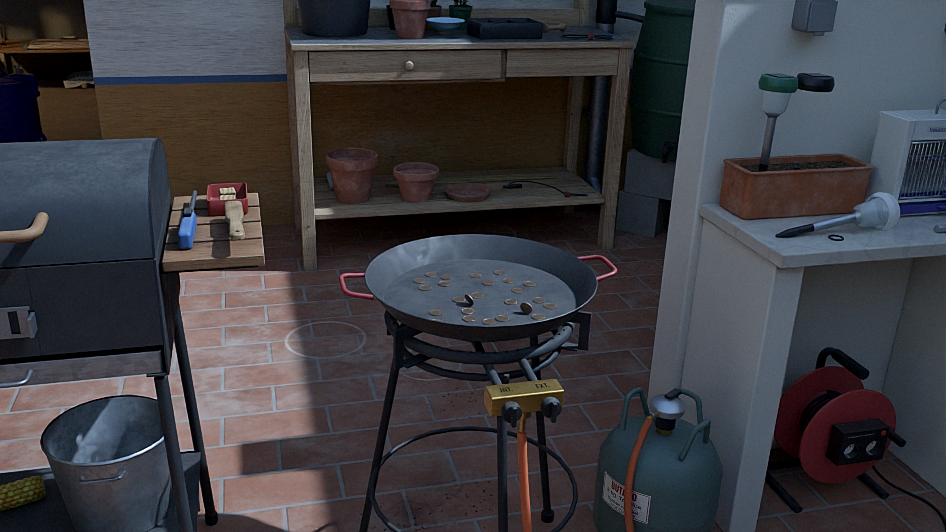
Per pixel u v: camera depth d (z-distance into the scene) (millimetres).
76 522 1571
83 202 1276
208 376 2542
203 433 2268
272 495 2038
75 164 1324
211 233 1447
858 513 2037
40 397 2409
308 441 2248
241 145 3596
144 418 1690
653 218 3711
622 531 1767
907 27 1897
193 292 3086
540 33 3250
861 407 1991
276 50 3490
